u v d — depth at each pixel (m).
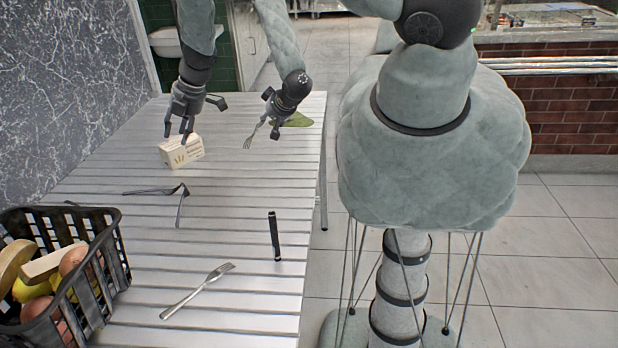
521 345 1.475
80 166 1.252
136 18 1.567
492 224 0.712
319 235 2.064
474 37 1.987
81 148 1.275
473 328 1.548
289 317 0.725
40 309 0.687
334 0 6.392
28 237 0.807
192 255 0.883
